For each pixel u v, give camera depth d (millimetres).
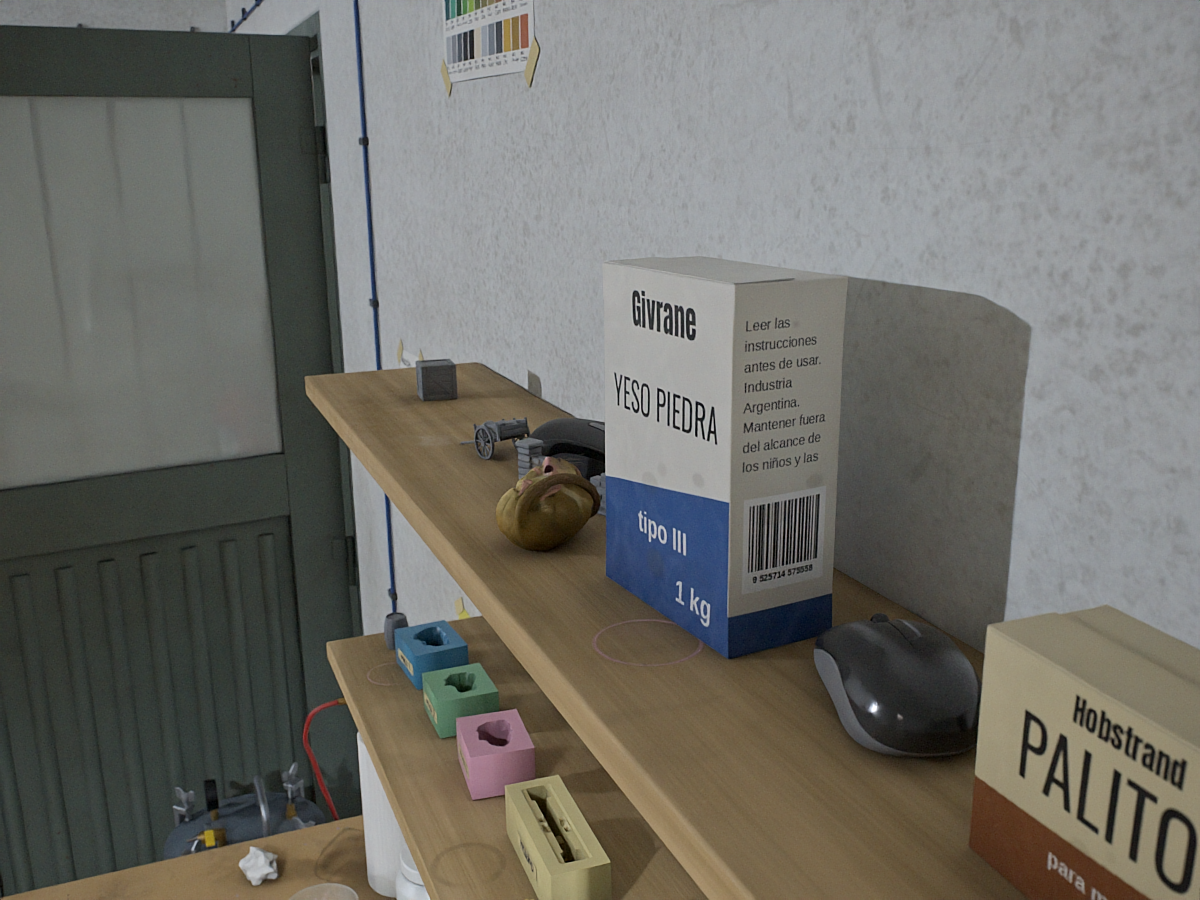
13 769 2005
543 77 965
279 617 2179
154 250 1932
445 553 674
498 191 1115
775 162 641
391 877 1496
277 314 2040
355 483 2101
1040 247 462
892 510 575
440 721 1034
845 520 615
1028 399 478
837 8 571
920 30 515
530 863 824
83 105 1831
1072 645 335
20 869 2045
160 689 2097
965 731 416
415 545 1665
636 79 797
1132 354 425
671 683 490
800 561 519
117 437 1970
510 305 1120
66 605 1982
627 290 550
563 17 909
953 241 510
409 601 1753
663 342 526
